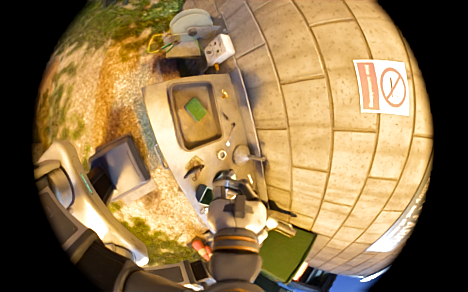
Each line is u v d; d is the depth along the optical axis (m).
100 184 0.390
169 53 0.583
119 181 0.620
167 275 0.123
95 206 0.138
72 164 0.094
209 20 0.423
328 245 0.487
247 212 0.136
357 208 0.303
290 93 0.450
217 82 0.566
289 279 0.305
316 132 0.428
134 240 0.228
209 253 1.330
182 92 0.447
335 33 0.170
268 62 0.451
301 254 0.464
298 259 0.436
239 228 0.112
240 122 0.694
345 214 0.370
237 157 0.651
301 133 0.488
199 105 0.476
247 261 0.070
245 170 0.750
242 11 0.358
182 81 0.444
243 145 0.689
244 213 0.123
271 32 0.353
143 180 0.776
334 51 0.220
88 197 0.124
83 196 0.105
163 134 0.415
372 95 0.172
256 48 0.456
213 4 0.414
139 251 0.203
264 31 0.370
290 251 0.530
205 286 0.123
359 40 0.109
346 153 0.337
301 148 0.516
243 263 0.068
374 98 0.169
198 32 0.503
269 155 0.698
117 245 0.144
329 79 0.295
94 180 0.337
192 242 1.317
